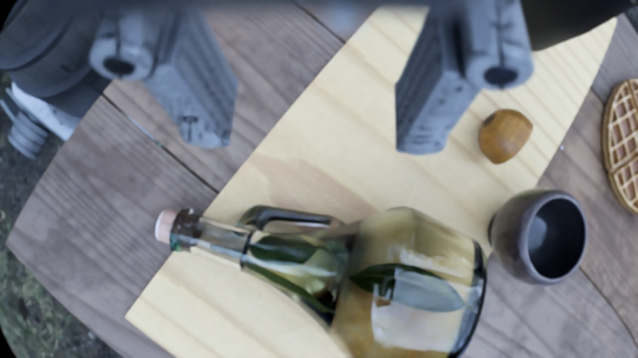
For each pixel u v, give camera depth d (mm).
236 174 411
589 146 495
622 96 491
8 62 369
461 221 454
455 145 454
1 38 297
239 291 410
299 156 422
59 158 380
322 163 427
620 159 491
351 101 433
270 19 421
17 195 1035
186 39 102
